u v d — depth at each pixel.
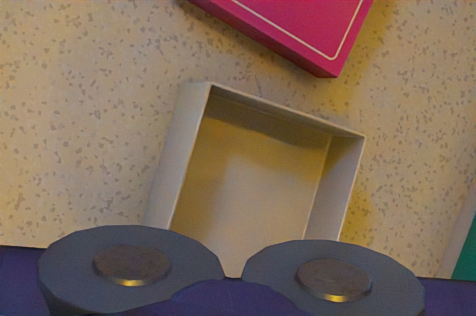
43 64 0.532
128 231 0.117
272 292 0.107
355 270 0.113
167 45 0.558
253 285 0.108
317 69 0.577
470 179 0.641
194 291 0.106
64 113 0.538
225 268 0.577
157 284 0.107
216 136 0.570
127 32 0.549
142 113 0.555
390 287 0.111
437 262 0.635
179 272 0.110
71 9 0.536
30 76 0.530
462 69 0.634
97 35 0.542
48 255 0.111
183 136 0.538
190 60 0.564
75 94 0.539
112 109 0.548
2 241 0.529
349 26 0.575
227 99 0.571
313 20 0.566
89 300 0.103
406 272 0.115
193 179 0.566
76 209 0.543
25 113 0.530
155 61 0.556
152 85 0.556
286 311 0.104
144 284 0.107
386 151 0.616
